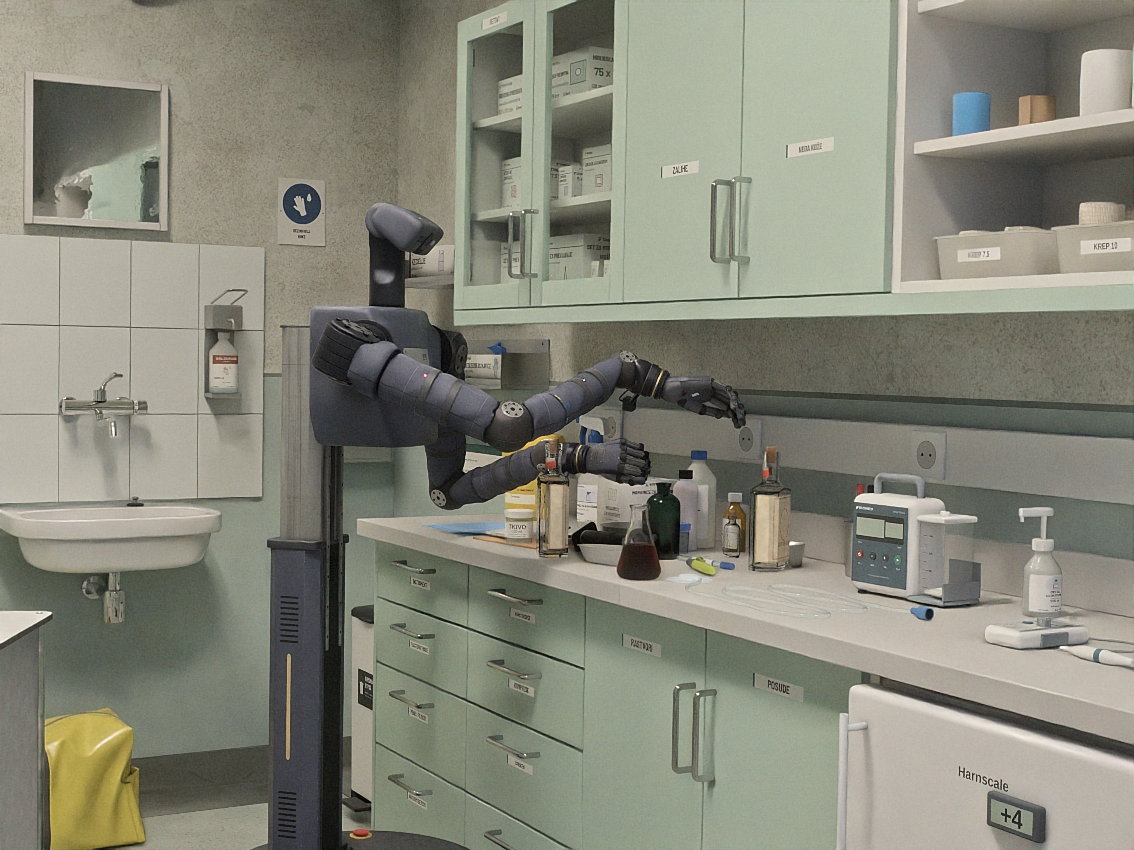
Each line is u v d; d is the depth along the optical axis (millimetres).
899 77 2589
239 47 4852
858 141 2650
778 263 2839
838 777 2244
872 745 2249
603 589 2898
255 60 4877
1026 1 2484
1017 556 2774
